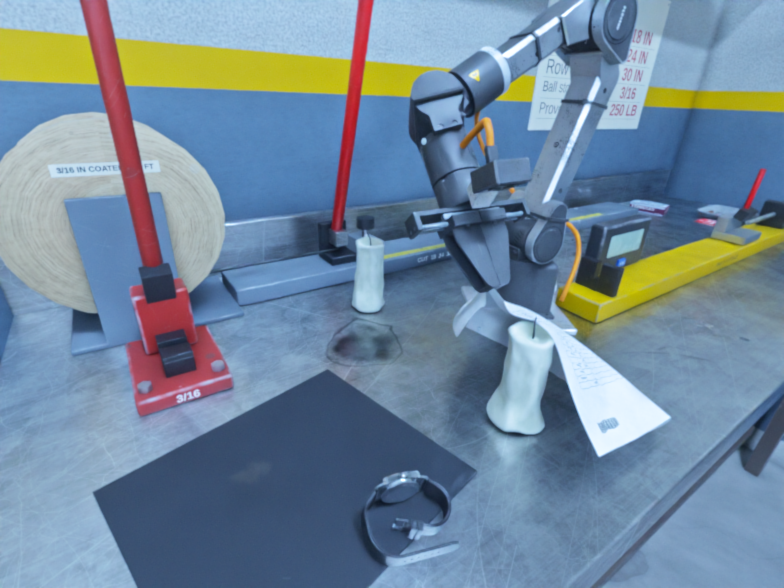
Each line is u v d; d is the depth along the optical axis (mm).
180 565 304
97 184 494
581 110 565
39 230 480
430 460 400
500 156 1101
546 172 601
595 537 340
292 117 765
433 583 303
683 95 1502
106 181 498
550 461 410
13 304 620
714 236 1005
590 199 1380
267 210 804
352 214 889
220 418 447
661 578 1189
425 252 863
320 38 741
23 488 361
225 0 643
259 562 308
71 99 586
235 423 435
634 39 1224
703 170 1585
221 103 692
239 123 719
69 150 468
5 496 354
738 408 494
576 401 382
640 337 636
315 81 763
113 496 352
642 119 1412
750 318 708
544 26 491
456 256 459
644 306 735
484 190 405
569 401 494
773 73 1369
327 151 827
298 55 730
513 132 1095
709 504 1417
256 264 715
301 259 798
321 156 824
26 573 299
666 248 1041
